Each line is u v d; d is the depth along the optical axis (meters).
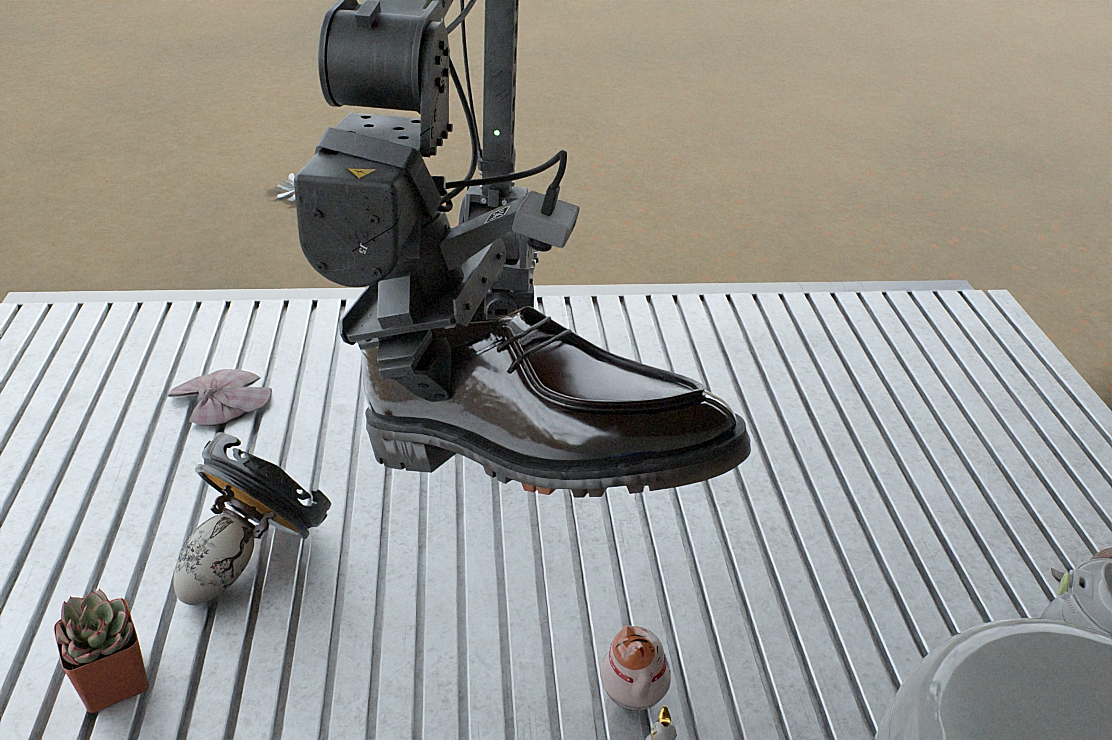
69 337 1.199
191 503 0.980
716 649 0.878
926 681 0.560
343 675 0.826
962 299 1.358
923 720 0.540
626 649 0.773
